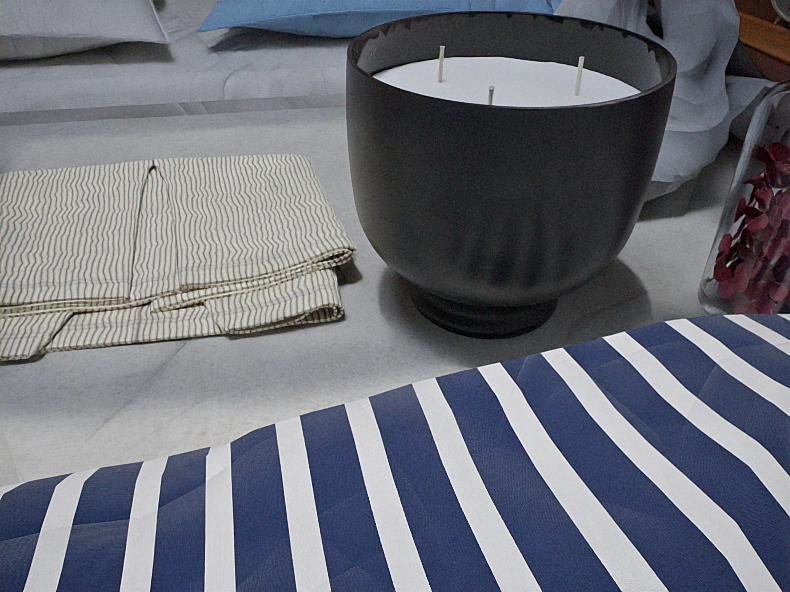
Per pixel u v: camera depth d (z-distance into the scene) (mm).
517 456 262
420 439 276
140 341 391
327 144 631
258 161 550
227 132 650
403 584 221
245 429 340
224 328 392
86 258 439
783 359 291
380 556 232
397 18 880
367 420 288
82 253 444
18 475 314
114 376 370
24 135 637
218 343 394
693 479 234
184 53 877
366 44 376
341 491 259
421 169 311
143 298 414
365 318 415
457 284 343
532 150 292
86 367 375
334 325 409
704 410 268
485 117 287
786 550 208
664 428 262
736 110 555
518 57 425
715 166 603
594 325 413
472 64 413
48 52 829
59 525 259
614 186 315
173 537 258
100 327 398
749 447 243
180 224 470
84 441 332
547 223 314
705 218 525
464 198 309
